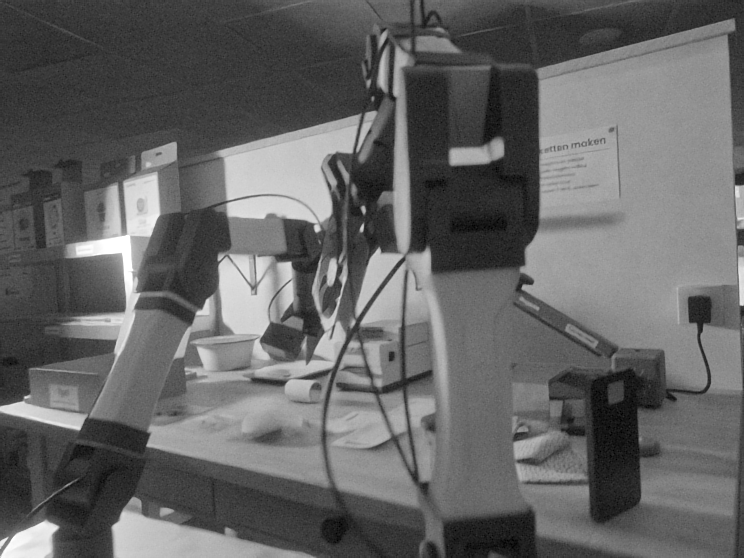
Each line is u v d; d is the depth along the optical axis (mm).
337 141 1512
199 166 1846
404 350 434
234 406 1117
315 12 2317
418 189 356
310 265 957
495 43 2764
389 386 1161
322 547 771
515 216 366
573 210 1167
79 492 591
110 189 1864
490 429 376
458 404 375
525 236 367
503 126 357
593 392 534
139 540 719
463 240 363
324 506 683
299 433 903
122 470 612
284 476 721
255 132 4214
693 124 1034
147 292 706
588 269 1156
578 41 2770
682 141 1046
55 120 3606
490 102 378
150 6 2183
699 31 1011
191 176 1872
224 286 1808
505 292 371
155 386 673
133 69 2820
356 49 2734
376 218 602
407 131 351
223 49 2639
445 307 370
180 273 689
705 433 785
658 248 1079
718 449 720
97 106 3373
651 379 913
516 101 356
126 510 1699
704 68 1020
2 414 1200
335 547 757
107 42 2486
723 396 973
